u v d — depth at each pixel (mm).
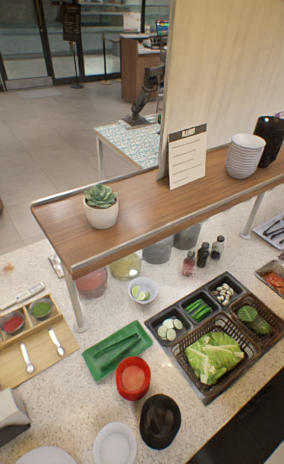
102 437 634
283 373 1731
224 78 1452
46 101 5367
